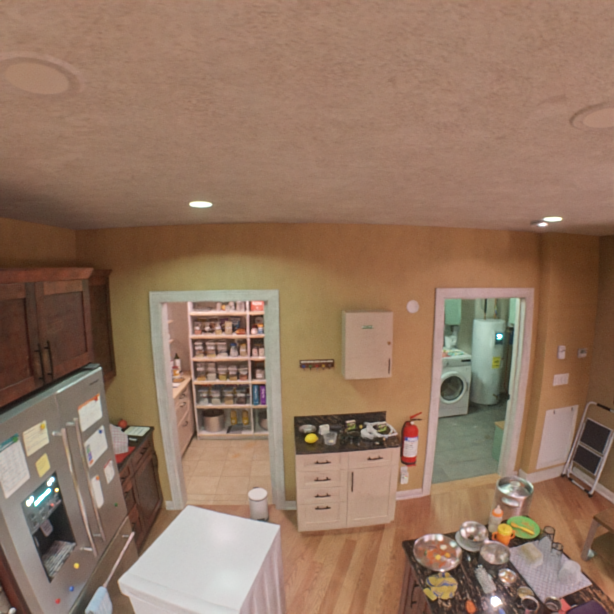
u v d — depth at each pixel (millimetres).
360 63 553
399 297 2892
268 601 1467
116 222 2316
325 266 2801
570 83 533
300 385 2870
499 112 706
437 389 3000
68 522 1241
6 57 398
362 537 2566
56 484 1213
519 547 1348
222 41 475
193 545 1491
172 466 2803
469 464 3600
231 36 464
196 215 2228
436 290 2900
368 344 2713
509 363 5832
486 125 787
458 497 3019
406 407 2996
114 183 1282
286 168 1233
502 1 360
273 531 1639
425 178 1347
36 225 2032
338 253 2802
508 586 1114
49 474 1181
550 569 1179
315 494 2532
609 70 462
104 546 1497
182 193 1563
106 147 885
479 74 557
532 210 1901
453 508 2860
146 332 2689
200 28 436
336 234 2786
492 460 3631
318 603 1906
